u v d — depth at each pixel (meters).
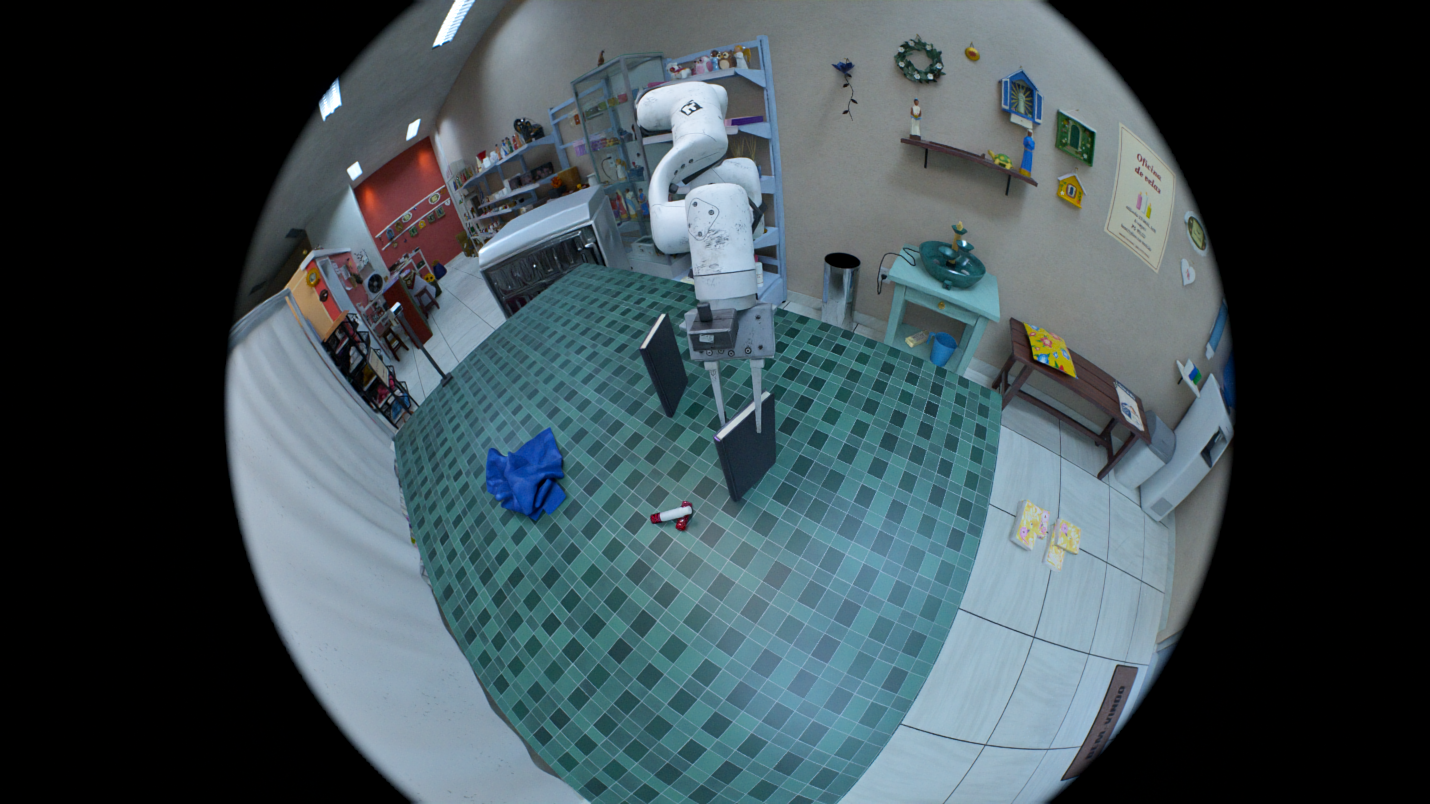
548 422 0.769
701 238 0.333
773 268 2.088
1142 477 0.729
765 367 0.791
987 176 0.898
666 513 0.557
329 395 0.462
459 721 0.214
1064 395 1.230
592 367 0.879
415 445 0.792
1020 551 0.951
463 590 0.486
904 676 0.342
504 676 0.373
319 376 0.419
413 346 3.061
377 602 0.267
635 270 2.402
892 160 1.147
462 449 0.750
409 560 0.485
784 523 0.548
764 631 0.434
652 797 0.238
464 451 0.744
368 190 2.731
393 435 0.824
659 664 0.410
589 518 0.592
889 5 0.498
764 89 1.146
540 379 0.884
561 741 0.300
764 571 0.499
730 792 0.248
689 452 0.666
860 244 1.597
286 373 0.226
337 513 0.293
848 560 0.489
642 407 0.759
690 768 0.283
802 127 1.266
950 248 1.112
